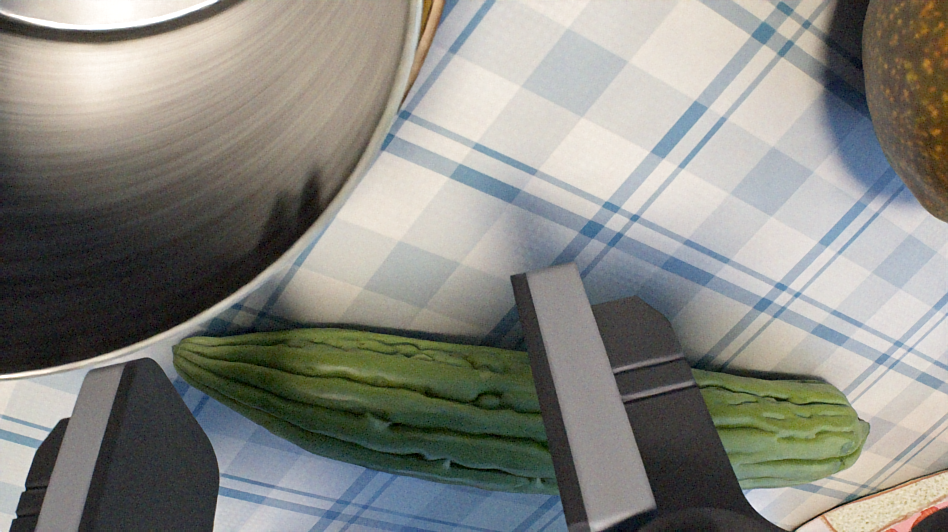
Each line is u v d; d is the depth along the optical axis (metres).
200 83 0.120
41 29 0.145
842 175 0.210
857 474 0.307
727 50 0.180
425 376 0.191
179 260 0.080
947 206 0.156
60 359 0.072
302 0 0.121
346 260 0.196
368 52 0.077
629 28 0.173
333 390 0.186
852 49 0.186
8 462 0.216
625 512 0.065
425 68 0.170
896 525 0.303
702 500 0.068
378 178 0.184
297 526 0.256
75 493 0.079
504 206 0.195
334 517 0.256
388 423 0.190
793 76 0.188
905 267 0.237
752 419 0.218
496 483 0.198
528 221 0.199
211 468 0.106
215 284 0.073
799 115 0.195
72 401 0.206
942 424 0.299
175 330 0.071
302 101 0.090
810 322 0.243
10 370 0.071
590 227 0.204
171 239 0.084
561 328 0.084
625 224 0.206
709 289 0.225
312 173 0.074
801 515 0.317
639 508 0.065
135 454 0.087
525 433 0.194
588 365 0.079
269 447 0.231
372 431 0.187
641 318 0.088
